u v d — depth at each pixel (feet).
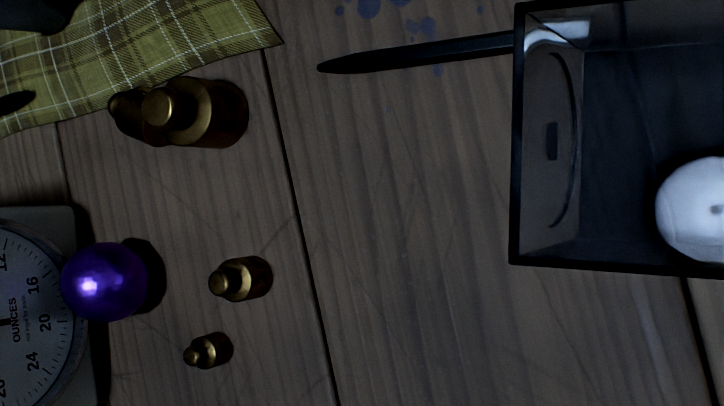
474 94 0.921
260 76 1.088
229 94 1.072
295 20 1.052
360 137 1.006
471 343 0.936
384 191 0.991
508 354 0.912
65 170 1.327
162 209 1.200
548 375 0.888
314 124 1.043
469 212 0.930
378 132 0.992
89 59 1.261
